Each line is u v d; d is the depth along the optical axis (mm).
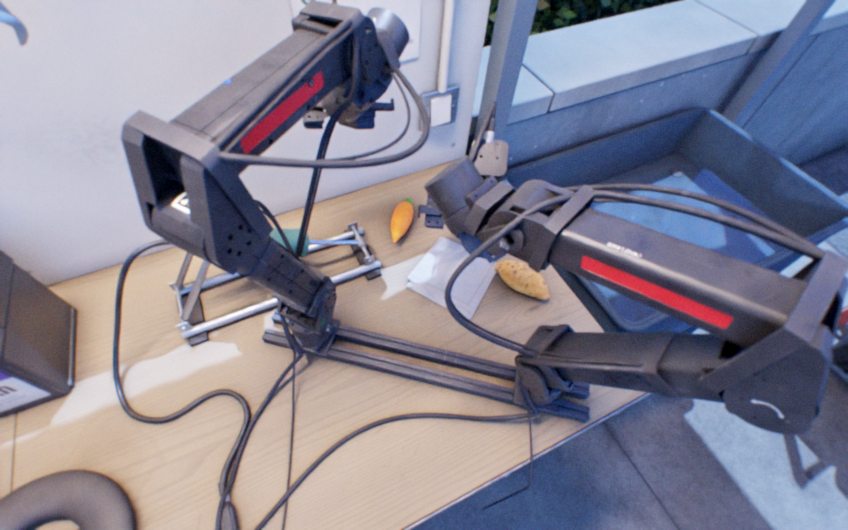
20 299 615
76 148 611
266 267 451
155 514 569
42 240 697
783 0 1339
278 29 607
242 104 343
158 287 776
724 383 340
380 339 709
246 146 353
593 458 1459
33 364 596
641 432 1514
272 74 369
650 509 1373
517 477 1418
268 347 713
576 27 1198
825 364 273
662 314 884
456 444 631
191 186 313
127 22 524
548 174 1208
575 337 525
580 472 1432
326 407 657
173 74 592
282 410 653
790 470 1452
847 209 1084
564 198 390
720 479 1430
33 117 558
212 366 691
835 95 1826
